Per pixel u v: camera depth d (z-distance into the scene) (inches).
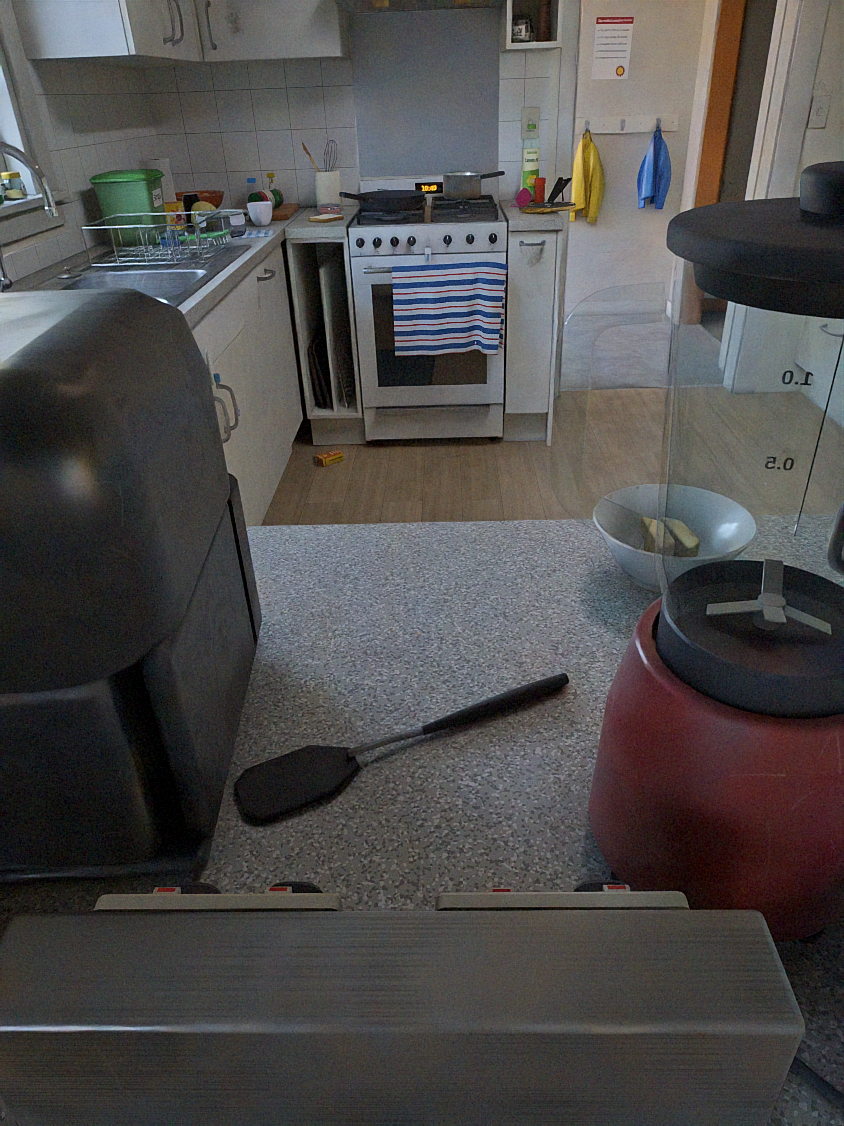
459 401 127.42
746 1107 12.25
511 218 114.31
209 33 109.56
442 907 13.90
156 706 16.97
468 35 121.16
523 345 122.89
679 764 15.62
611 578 30.26
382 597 29.68
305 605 29.39
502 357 123.48
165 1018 11.48
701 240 11.49
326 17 109.75
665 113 180.60
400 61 123.11
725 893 16.20
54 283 83.86
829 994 16.29
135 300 19.53
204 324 78.63
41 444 13.65
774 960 11.92
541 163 130.21
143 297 19.98
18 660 15.13
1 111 87.05
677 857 16.43
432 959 12.12
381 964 12.08
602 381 159.23
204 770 18.66
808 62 121.79
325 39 111.11
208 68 124.02
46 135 93.54
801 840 15.20
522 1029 11.23
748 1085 11.89
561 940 12.31
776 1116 14.41
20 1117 12.88
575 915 12.67
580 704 24.17
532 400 127.59
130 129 118.55
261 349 102.27
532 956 12.10
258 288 101.31
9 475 13.51
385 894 18.68
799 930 16.62
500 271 114.58
